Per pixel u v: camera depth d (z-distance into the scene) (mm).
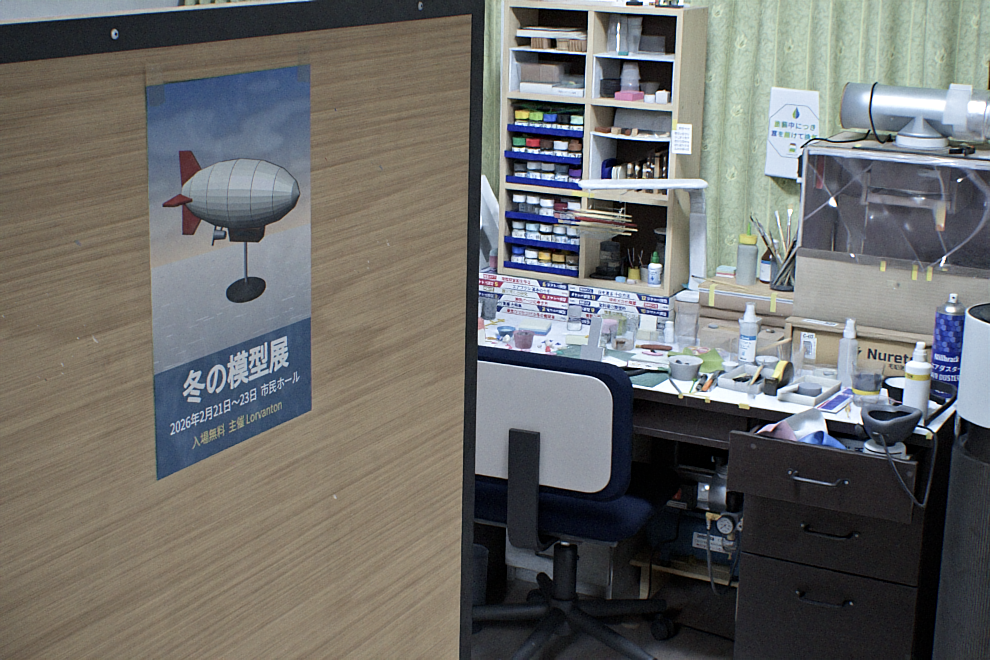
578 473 3419
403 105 1512
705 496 4012
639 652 3636
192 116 1240
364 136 1459
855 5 3873
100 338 1182
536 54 4056
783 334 3753
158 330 1238
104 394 1194
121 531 1232
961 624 3137
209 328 1295
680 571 4077
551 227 4002
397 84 1497
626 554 4168
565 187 3937
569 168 3940
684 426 3467
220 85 1265
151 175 1207
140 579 1261
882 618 3353
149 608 1276
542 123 3960
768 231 4029
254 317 1347
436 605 1707
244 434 1357
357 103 1442
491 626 3975
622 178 3954
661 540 4075
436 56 1553
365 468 1540
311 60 1370
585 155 3896
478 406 3472
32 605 1156
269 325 1368
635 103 3810
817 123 3919
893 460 3152
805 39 3944
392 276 1536
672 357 3568
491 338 3826
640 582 4141
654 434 3503
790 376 3487
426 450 1642
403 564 1631
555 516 3535
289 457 1422
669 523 4063
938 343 3423
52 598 1174
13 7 4165
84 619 1208
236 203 1304
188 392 1282
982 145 3654
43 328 1128
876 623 3362
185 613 1318
